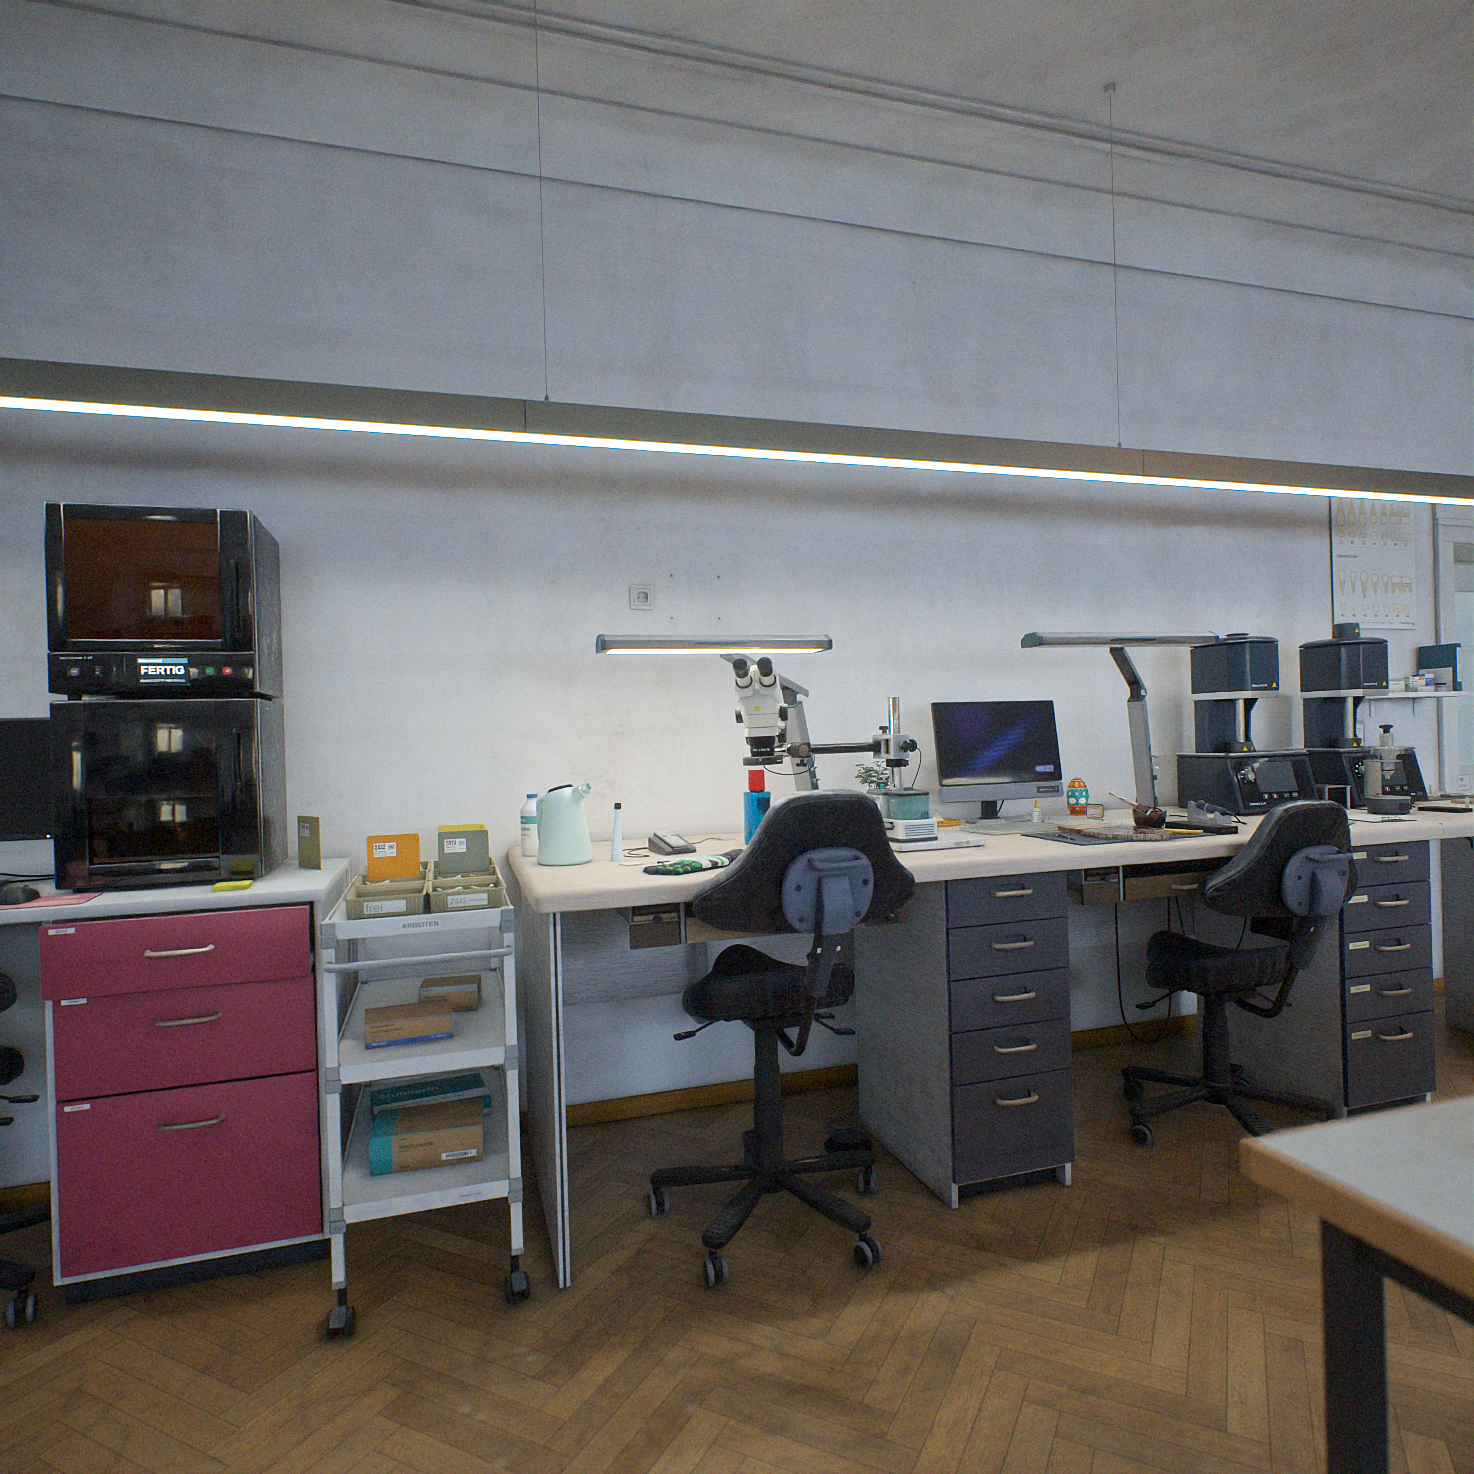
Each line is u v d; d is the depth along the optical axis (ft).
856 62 9.484
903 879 7.416
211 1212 7.402
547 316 10.369
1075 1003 12.429
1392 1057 9.864
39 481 8.909
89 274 9.042
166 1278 7.477
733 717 11.002
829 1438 5.687
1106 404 12.629
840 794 6.895
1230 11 8.941
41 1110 8.887
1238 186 11.876
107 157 9.093
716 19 8.862
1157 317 12.894
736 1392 6.107
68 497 8.980
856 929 10.139
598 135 10.323
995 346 12.109
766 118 10.309
